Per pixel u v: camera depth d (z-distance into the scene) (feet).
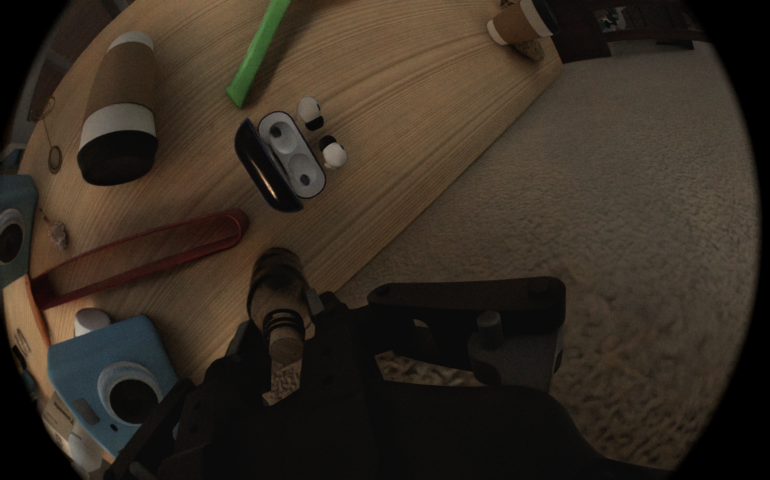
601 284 0.219
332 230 0.597
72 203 0.209
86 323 0.198
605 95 0.534
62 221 0.185
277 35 0.416
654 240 0.171
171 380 0.348
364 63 0.536
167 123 0.351
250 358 0.230
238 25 0.358
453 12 0.616
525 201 0.470
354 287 0.622
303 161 0.455
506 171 0.617
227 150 0.443
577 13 0.777
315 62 0.481
